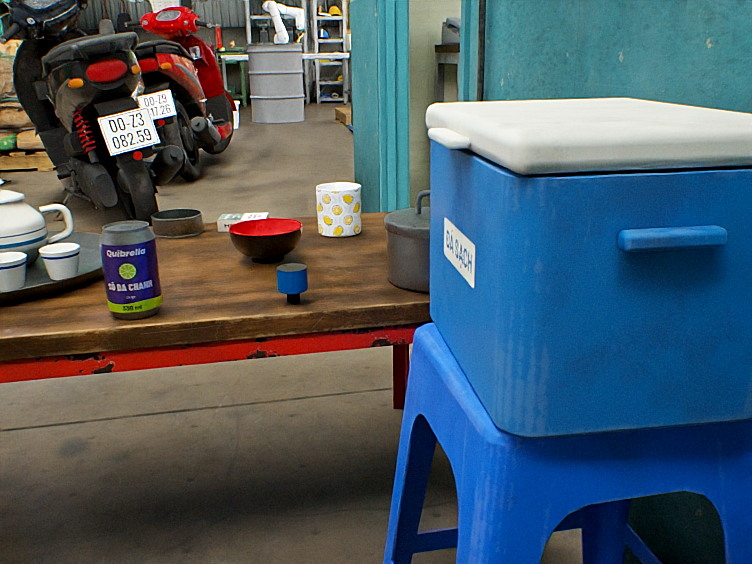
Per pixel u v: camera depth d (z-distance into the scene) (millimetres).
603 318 561
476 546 633
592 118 597
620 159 522
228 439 1507
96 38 2579
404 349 1583
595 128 524
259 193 4147
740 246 558
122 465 1419
